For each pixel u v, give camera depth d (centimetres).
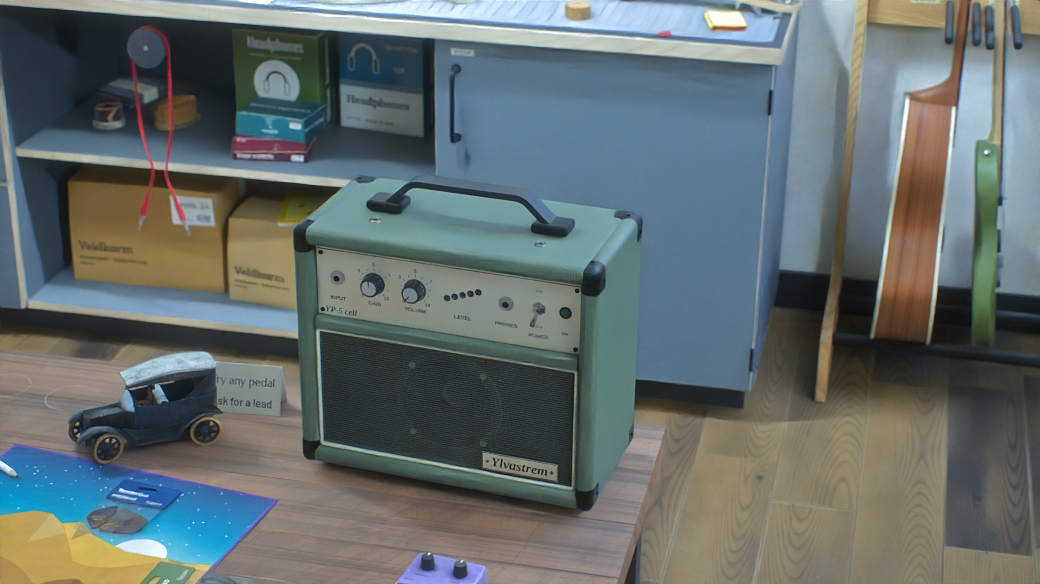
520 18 343.1
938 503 337.2
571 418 182.8
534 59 342.0
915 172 355.3
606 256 177.8
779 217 389.6
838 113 395.1
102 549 180.9
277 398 206.8
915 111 359.1
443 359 185.0
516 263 176.8
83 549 180.8
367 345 187.4
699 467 348.3
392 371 187.7
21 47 378.2
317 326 187.8
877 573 315.4
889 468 348.8
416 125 388.9
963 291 404.0
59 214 403.5
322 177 366.8
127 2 353.9
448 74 347.2
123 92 406.6
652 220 350.1
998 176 355.9
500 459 187.2
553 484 186.5
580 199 351.7
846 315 412.2
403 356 186.5
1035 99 384.2
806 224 407.3
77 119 397.1
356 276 185.2
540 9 349.0
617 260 180.5
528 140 349.1
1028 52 380.5
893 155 396.2
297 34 382.5
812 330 404.7
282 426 204.8
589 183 349.9
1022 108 385.6
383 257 183.2
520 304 180.1
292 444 201.1
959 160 393.4
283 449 200.0
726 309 354.3
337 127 394.5
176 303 392.3
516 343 182.1
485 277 180.2
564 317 179.0
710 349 358.7
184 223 373.8
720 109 337.8
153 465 196.5
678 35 334.4
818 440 358.6
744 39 332.2
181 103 392.2
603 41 335.4
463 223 185.0
